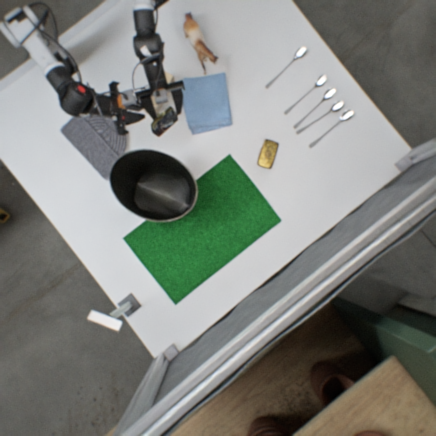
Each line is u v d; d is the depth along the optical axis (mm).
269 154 1674
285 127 1692
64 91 1213
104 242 1666
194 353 1477
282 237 1667
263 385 1565
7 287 2500
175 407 907
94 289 2498
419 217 921
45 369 2473
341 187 1678
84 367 2473
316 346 1573
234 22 1717
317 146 1688
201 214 1668
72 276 2503
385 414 1189
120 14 1719
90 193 1678
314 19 2591
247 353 904
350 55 2578
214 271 1655
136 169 1520
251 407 1560
